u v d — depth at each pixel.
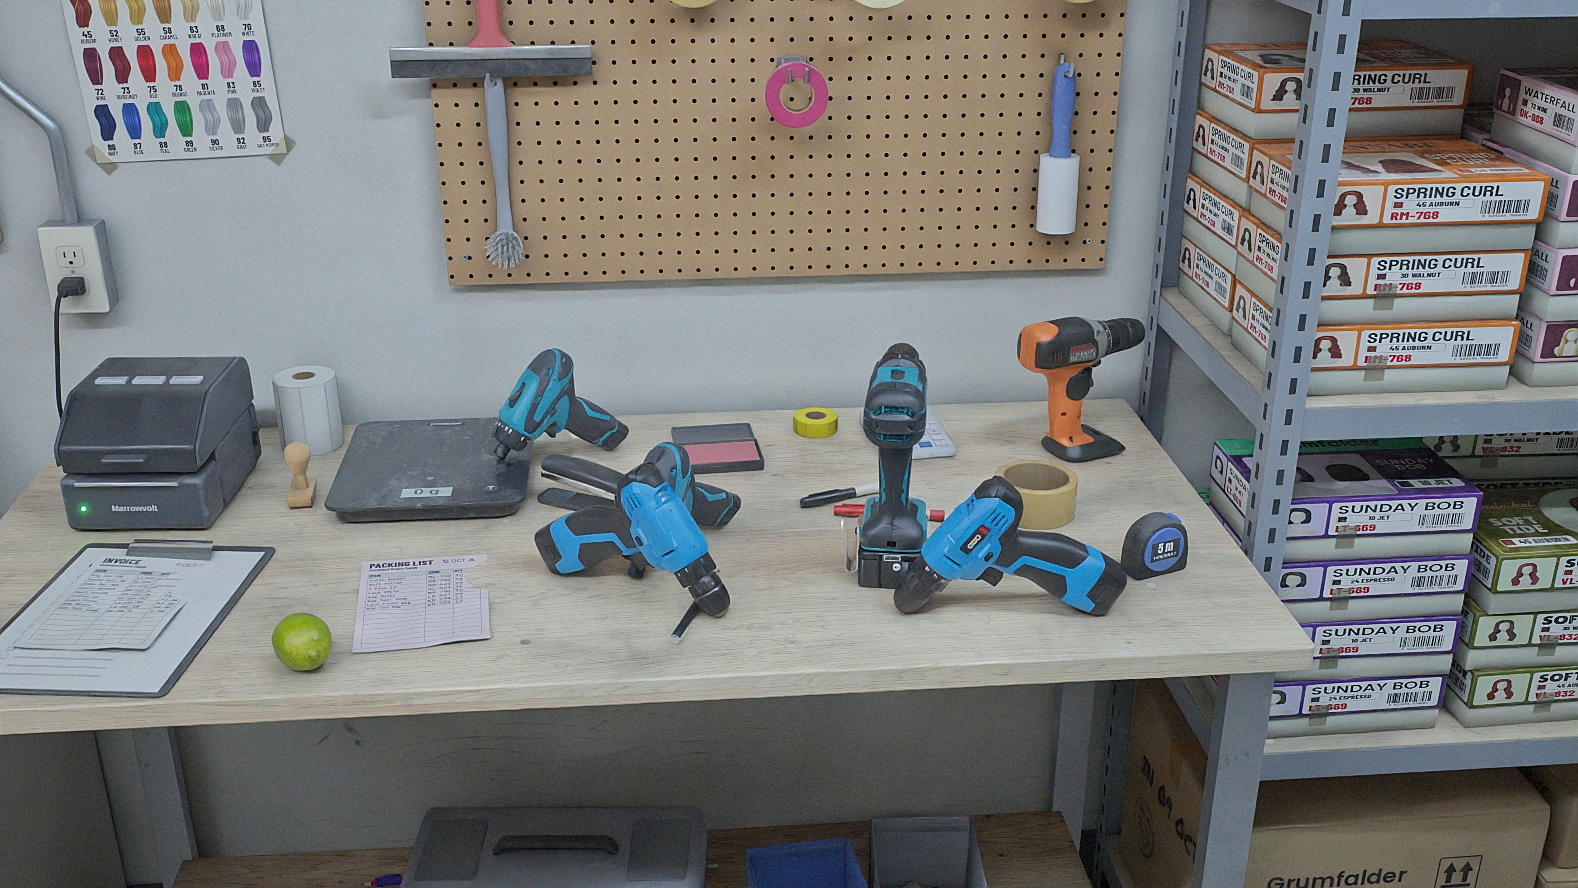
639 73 1.994
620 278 2.101
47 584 1.731
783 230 2.095
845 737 2.462
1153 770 2.336
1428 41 2.093
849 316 2.177
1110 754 2.471
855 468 2.025
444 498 1.872
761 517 1.893
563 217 2.060
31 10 1.919
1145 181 2.137
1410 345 1.788
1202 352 1.996
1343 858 2.094
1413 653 1.959
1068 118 2.034
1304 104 1.653
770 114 2.030
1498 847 2.116
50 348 2.093
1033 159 2.086
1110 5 2.013
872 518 1.715
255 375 2.134
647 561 1.686
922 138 2.061
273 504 1.926
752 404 2.218
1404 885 2.126
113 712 1.519
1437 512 1.882
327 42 1.966
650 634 1.638
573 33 1.966
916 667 1.582
